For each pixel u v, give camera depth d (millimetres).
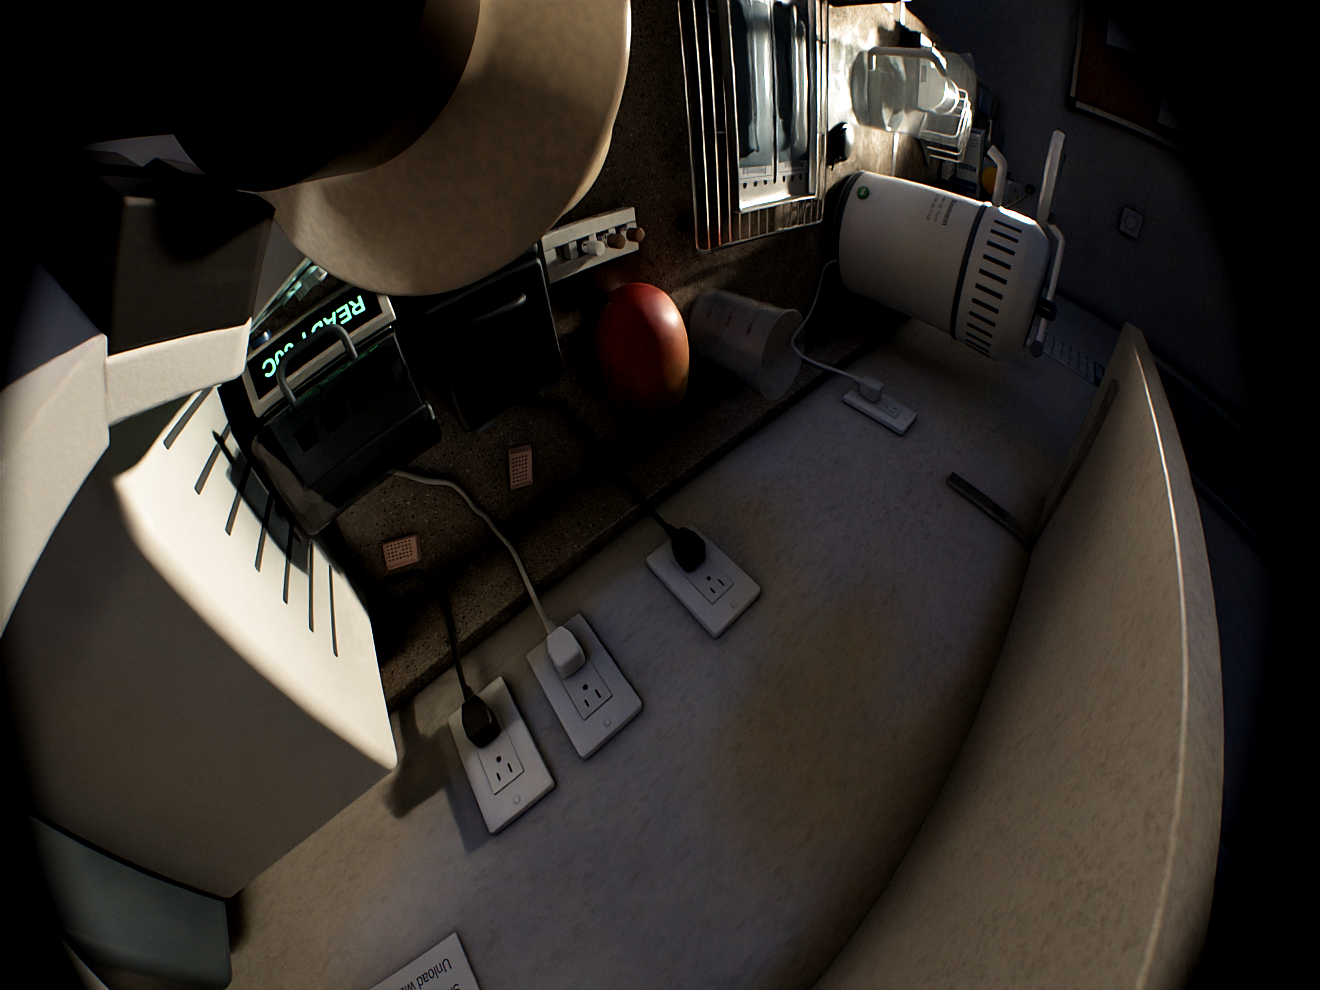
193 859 147
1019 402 547
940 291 469
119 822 99
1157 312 621
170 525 108
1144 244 569
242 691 149
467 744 334
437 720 362
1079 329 766
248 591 159
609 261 386
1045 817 101
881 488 463
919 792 259
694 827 282
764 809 281
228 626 135
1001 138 791
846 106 449
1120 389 203
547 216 51
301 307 227
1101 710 97
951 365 636
